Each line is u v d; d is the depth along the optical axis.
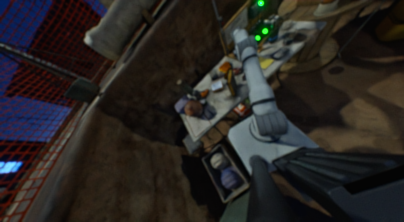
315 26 0.683
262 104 0.351
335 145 0.855
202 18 1.201
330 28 0.884
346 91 0.946
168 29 1.112
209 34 1.364
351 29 1.115
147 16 1.159
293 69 1.256
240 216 0.613
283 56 0.725
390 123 0.748
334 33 1.194
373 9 1.075
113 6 1.012
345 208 0.119
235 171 1.102
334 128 0.897
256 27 0.847
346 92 0.944
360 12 1.063
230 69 0.689
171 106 1.738
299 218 0.807
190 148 1.195
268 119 0.340
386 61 0.879
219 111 0.842
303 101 1.101
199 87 1.120
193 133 0.898
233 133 0.589
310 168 0.207
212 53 1.516
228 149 1.341
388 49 0.900
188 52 1.364
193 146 1.182
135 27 1.193
